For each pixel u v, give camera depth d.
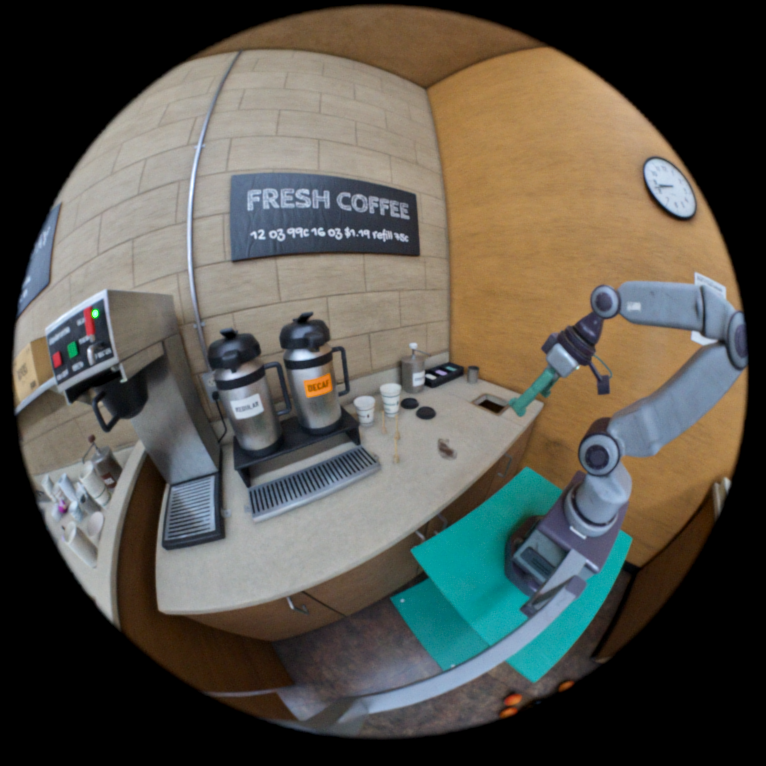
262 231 0.646
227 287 0.659
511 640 0.065
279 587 0.298
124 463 0.468
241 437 0.544
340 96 0.507
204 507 0.441
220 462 0.653
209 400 0.723
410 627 0.575
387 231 0.936
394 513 0.514
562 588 0.096
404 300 1.139
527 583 0.239
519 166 0.628
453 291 1.297
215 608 0.191
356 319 1.014
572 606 0.145
